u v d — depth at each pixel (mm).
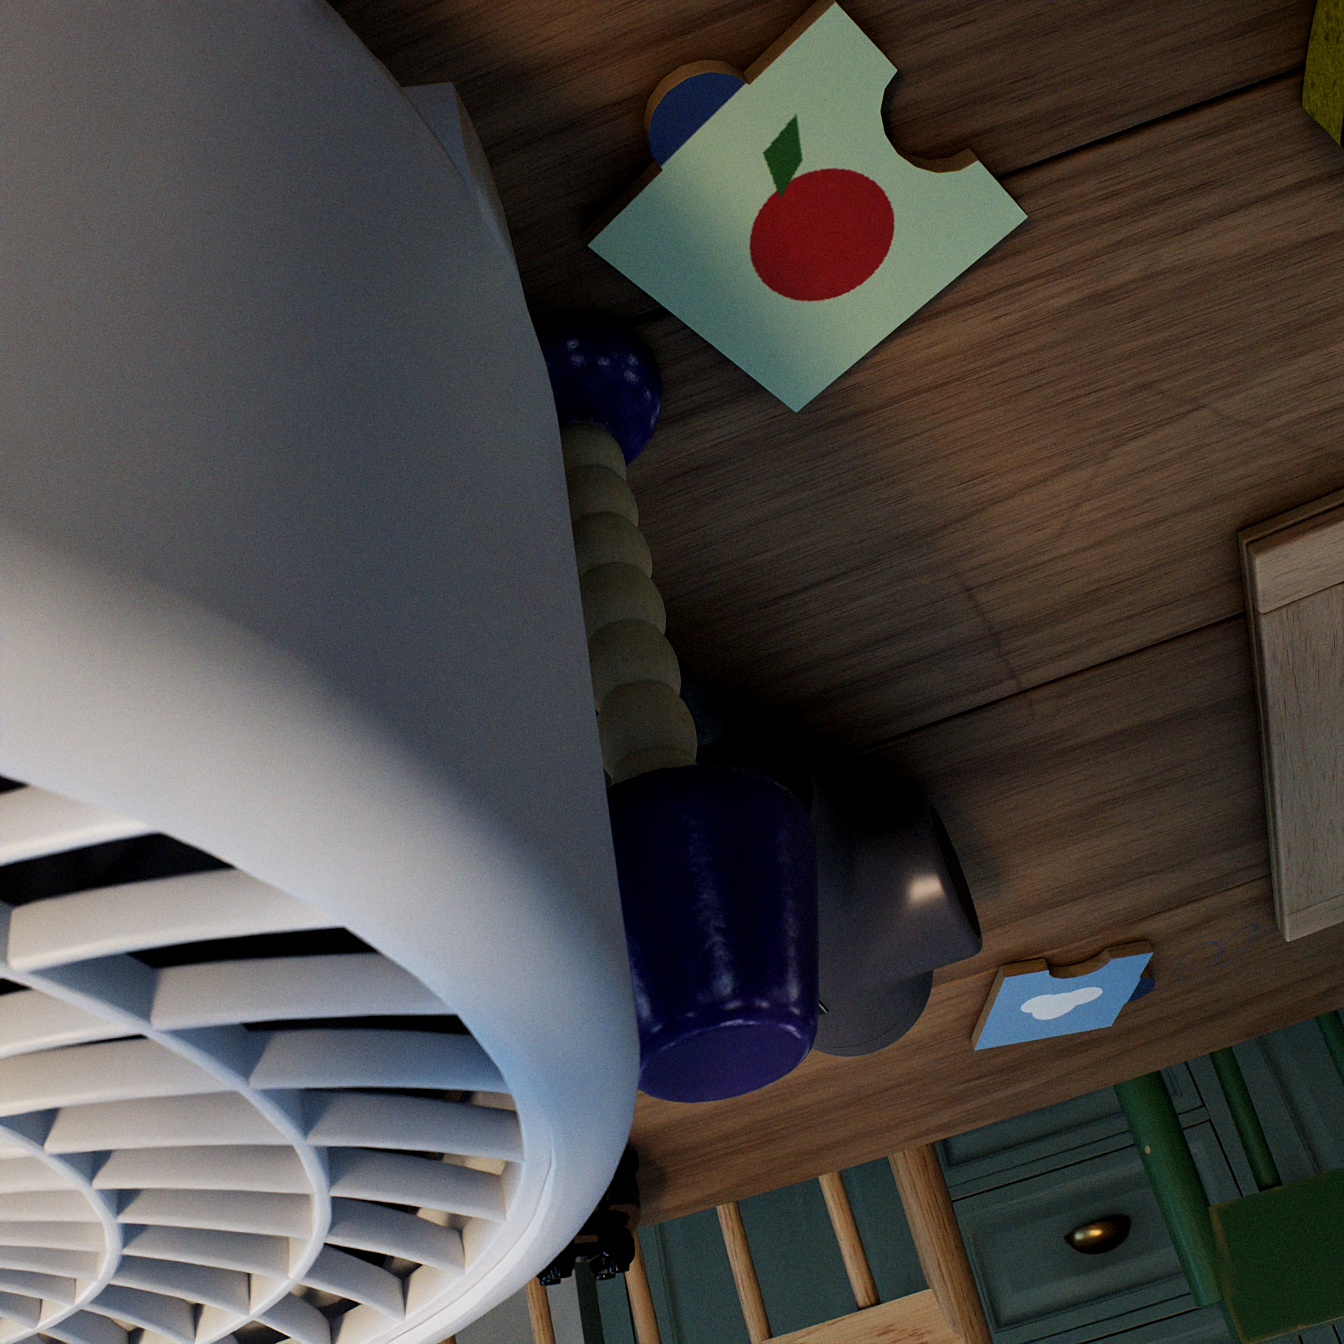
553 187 267
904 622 384
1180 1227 709
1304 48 268
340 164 127
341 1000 106
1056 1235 1721
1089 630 401
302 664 85
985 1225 1765
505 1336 1990
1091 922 542
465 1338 2007
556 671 128
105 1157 124
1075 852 497
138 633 76
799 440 328
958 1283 724
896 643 391
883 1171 1847
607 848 131
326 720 85
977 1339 707
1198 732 452
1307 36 266
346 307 114
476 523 119
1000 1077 649
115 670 75
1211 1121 1743
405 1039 120
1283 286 315
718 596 364
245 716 80
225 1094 122
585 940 111
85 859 114
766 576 361
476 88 249
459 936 98
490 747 103
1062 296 308
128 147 100
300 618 87
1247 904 557
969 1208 1778
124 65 106
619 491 272
